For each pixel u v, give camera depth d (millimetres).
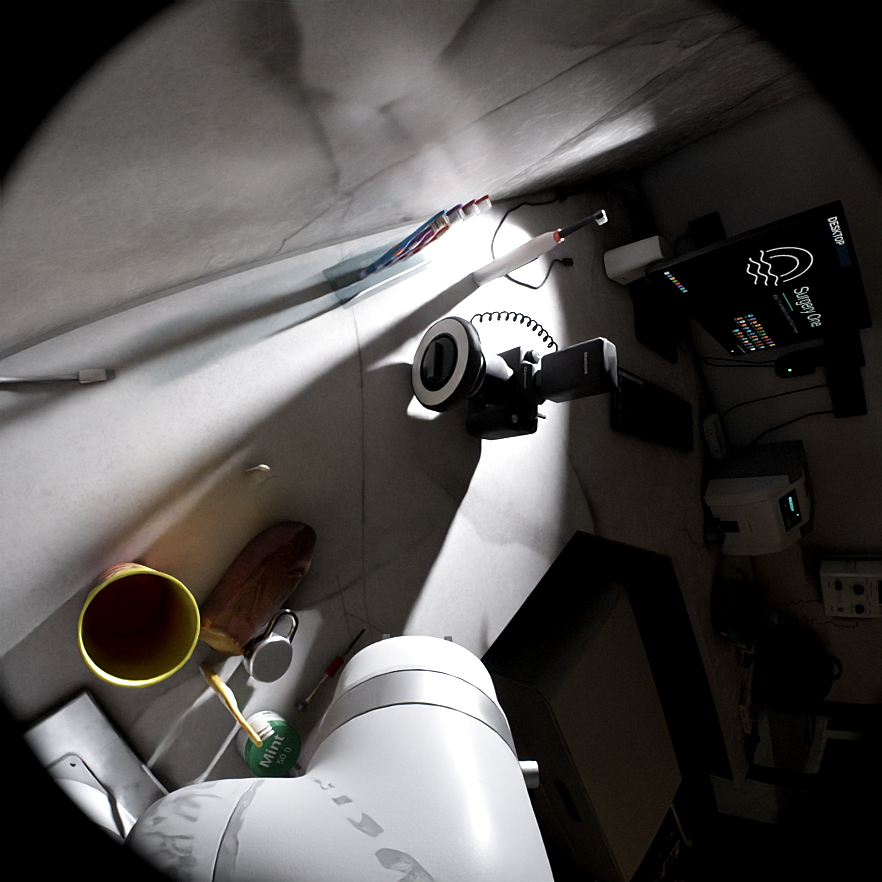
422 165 446
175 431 425
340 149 326
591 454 914
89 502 369
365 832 94
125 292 375
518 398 627
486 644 664
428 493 624
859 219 951
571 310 927
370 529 557
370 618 543
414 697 145
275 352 502
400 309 628
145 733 370
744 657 1471
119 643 343
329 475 529
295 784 114
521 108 404
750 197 1099
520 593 725
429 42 237
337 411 545
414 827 95
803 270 841
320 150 312
